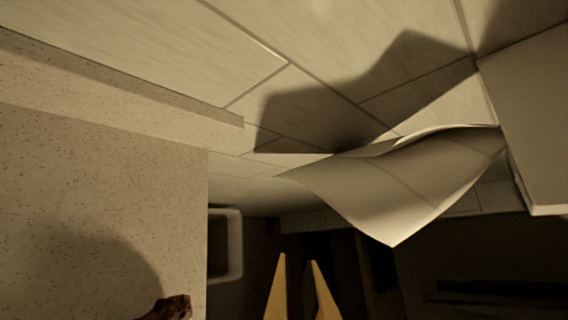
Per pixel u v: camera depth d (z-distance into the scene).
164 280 0.229
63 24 0.144
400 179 0.226
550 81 0.170
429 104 0.268
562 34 0.171
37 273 0.175
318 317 0.095
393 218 0.228
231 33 0.158
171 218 0.249
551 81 0.170
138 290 0.213
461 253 1.324
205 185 0.287
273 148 0.361
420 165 0.224
